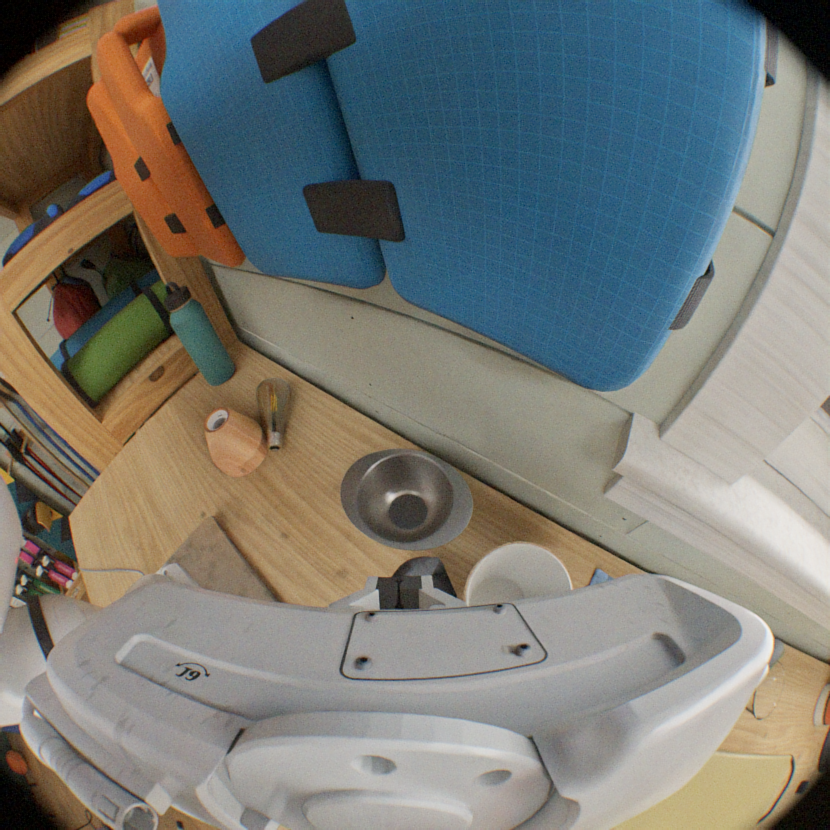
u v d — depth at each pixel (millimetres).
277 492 420
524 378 274
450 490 356
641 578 80
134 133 121
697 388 150
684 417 167
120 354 454
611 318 95
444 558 356
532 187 76
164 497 416
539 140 60
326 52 54
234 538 377
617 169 52
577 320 108
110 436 456
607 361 112
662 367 173
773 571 151
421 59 50
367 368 435
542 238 90
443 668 56
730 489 160
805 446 120
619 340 100
